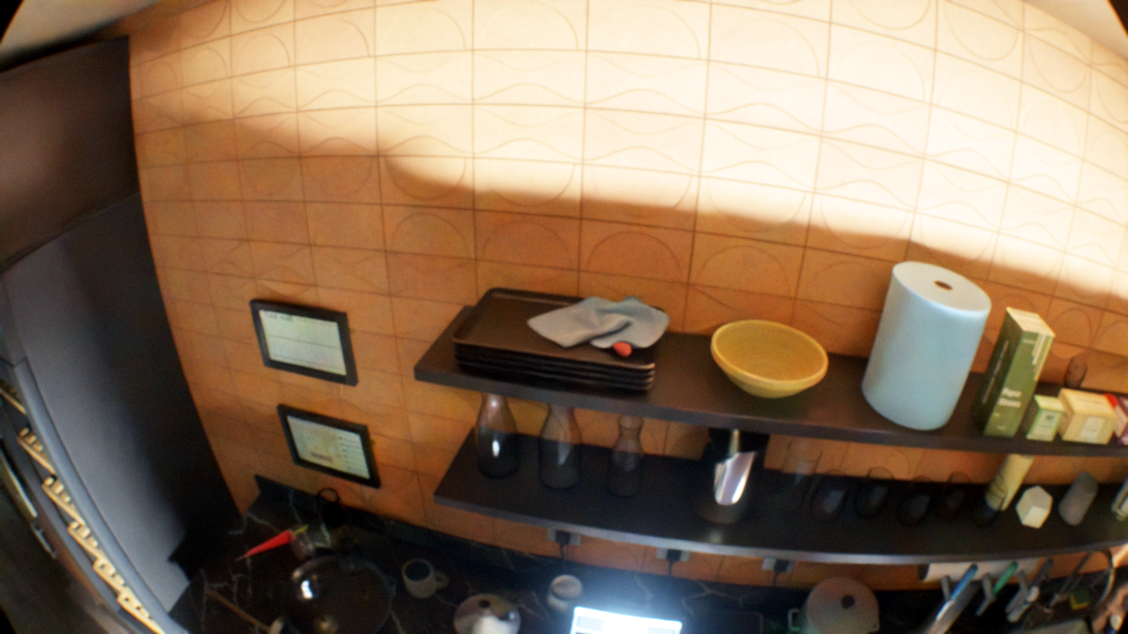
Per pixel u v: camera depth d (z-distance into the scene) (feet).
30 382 2.933
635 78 2.903
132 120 3.724
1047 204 2.507
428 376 3.133
